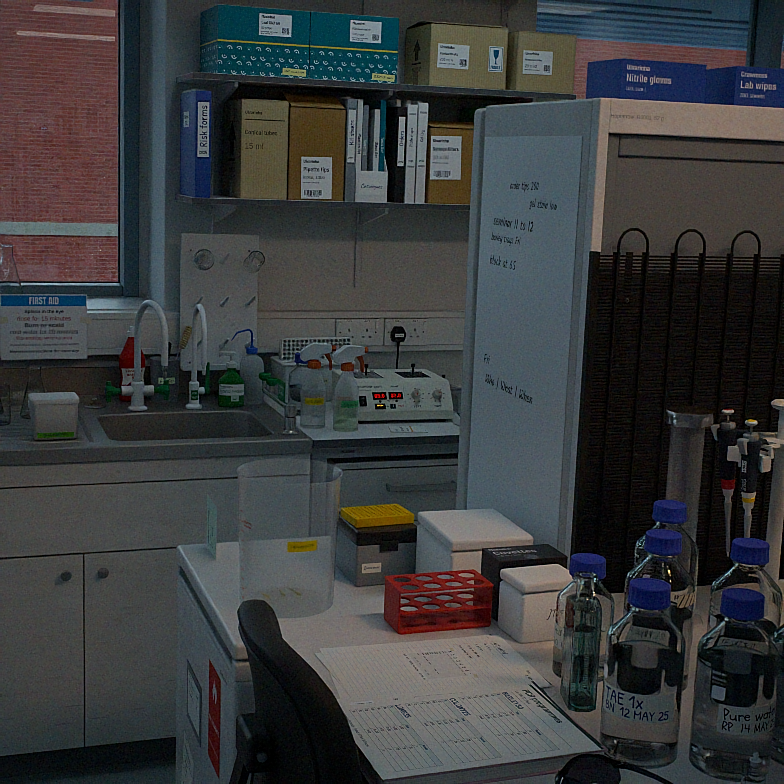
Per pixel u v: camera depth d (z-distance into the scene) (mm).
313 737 1532
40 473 3247
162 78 3943
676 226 2283
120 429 3698
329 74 3761
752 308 2324
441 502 3670
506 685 1817
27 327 3830
